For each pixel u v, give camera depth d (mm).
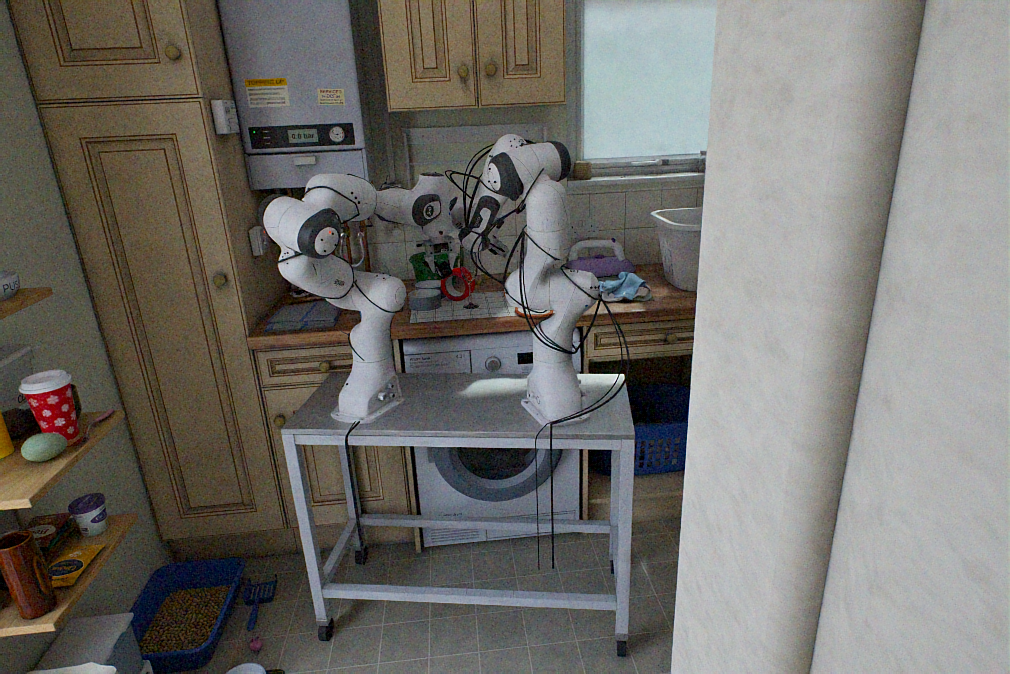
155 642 1971
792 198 231
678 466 2502
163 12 1667
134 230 1850
